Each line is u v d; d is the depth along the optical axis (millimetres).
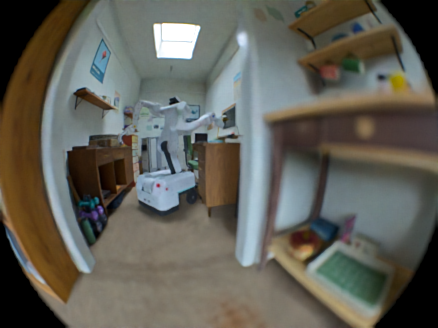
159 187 1222
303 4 487
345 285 218
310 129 375
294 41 638
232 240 958
